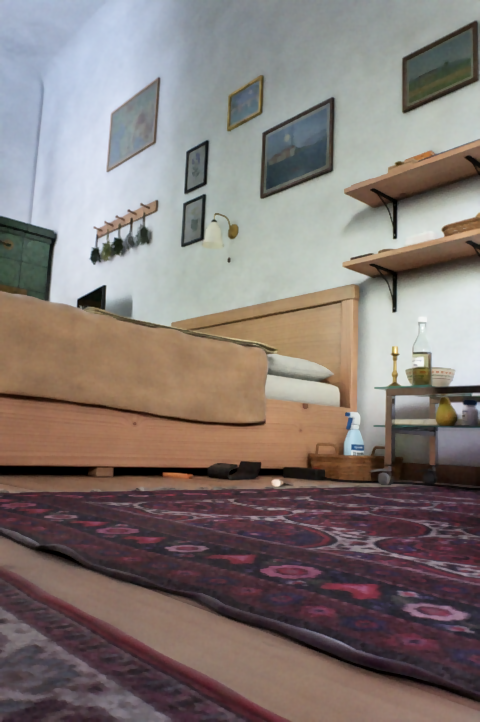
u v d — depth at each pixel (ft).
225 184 12.230
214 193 12.472
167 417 6.662
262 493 4.468
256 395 7.490
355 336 9.048
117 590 1.497
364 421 8.937
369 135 9.561
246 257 11.444
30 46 18.827
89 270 16.297
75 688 0.827
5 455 5.448
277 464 7.743
